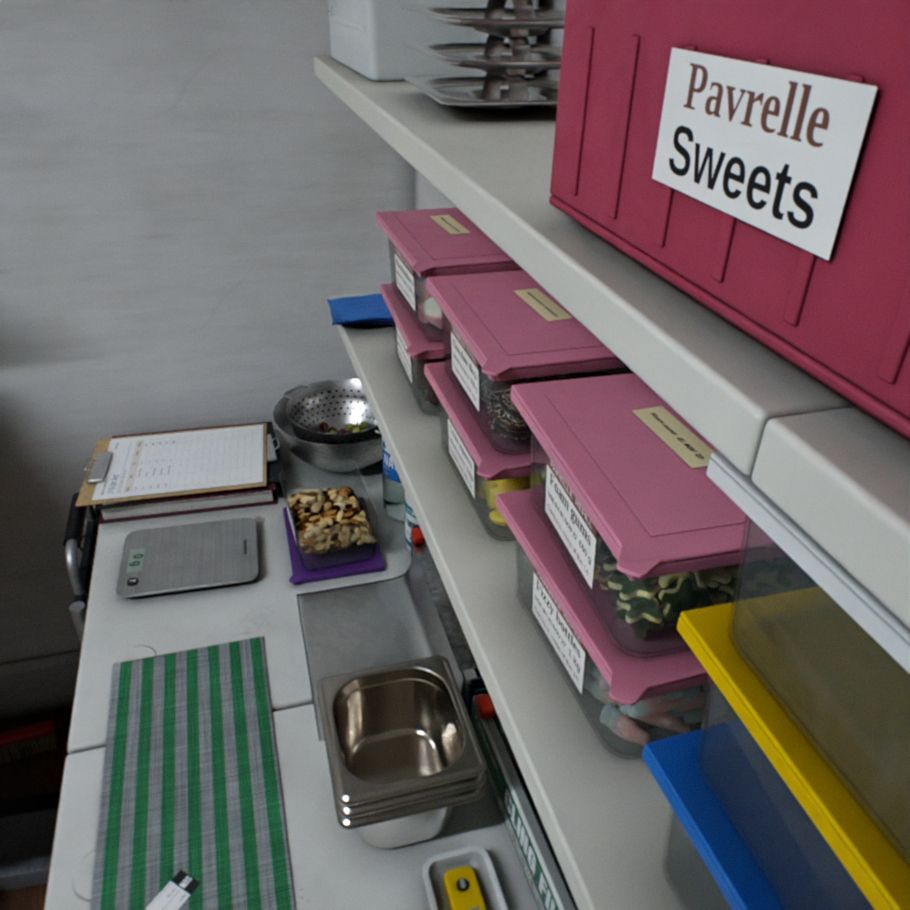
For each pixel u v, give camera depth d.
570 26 0.355
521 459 0.657
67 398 1.592
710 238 0.278
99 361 1.571
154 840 0.912
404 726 0.998
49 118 1.334
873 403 0.218
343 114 1.460
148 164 1.413
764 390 0.250
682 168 0.285
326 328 1.669
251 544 1.347
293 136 1.456
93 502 1.397
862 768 0.303
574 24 0.351
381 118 0.689
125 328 1.552
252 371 1.673
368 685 0.957
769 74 0.236
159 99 1.365
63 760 1.849
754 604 0.380
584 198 0.365
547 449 0.511
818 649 0.355
